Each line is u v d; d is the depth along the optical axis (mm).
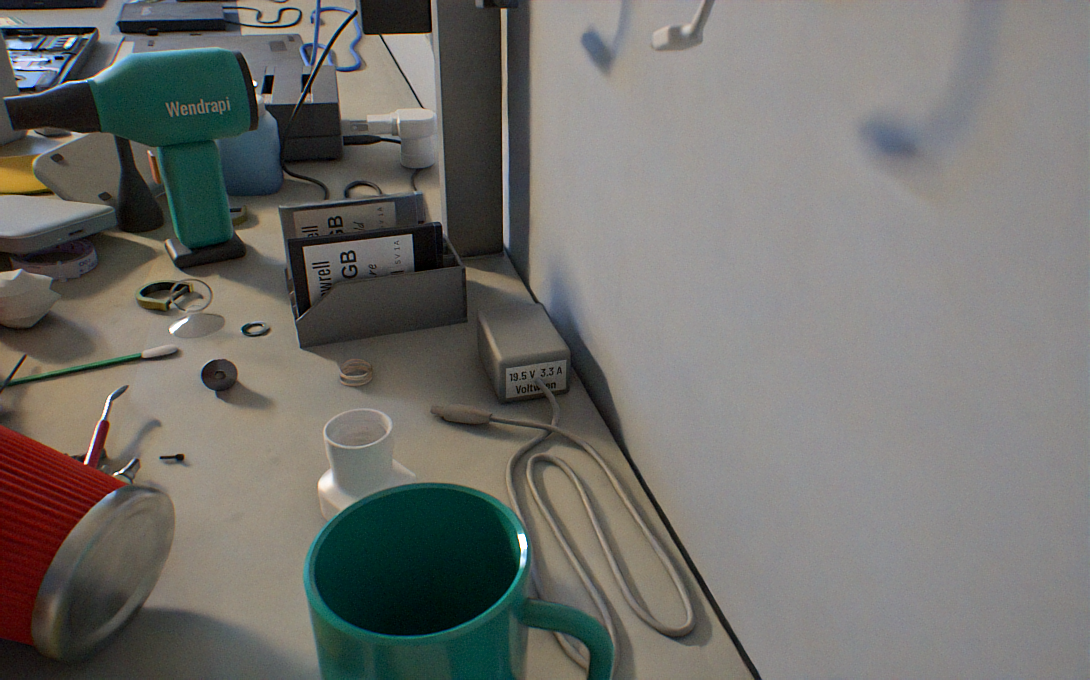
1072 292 205
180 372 571
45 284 615
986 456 238
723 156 359
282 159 825
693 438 424
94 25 1397
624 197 472
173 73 628
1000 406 231
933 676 272
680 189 403
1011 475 230
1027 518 227
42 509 356
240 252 711
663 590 424
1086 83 195
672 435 450
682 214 404
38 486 363
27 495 359
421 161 896
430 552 361
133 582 395
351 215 642
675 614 411
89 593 364
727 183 358
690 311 409
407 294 611
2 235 665
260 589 417
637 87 436
